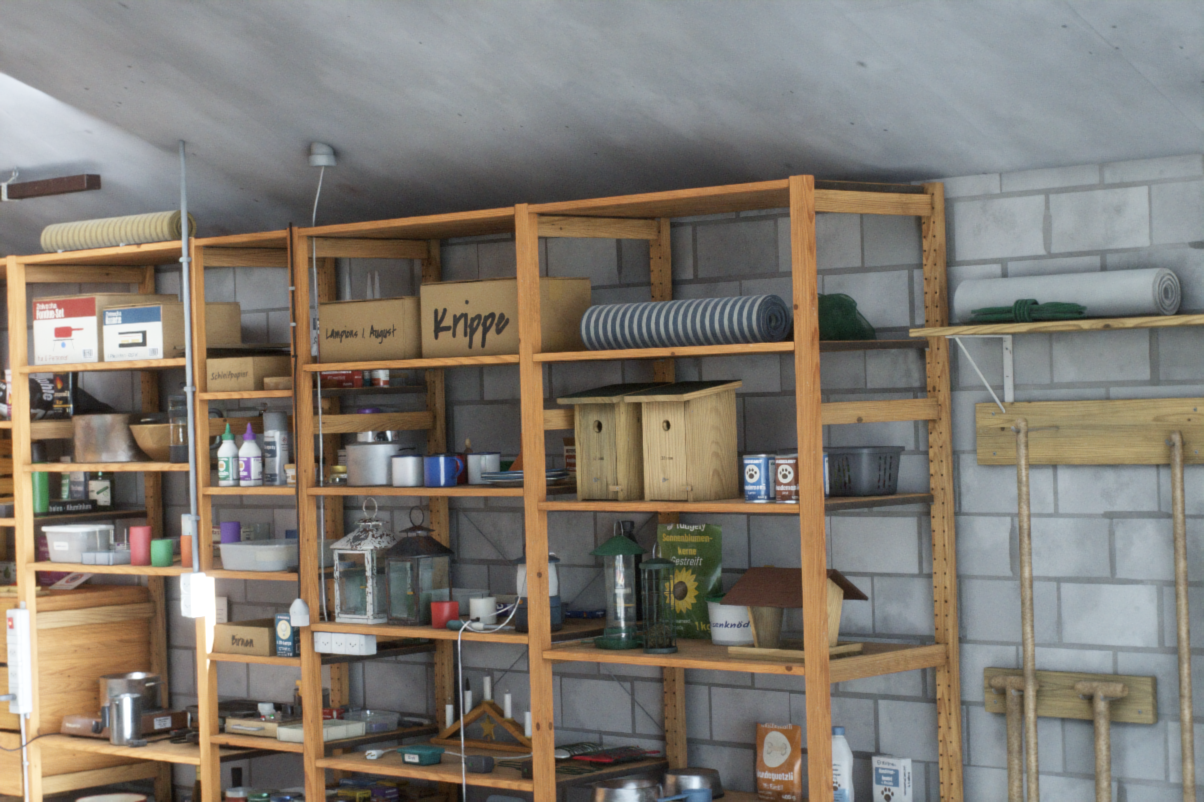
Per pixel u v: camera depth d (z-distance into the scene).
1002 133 5.808
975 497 6.066
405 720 7.298
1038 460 5.915
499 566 7.156
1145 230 5.739
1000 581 6.024
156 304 7.399
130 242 7.468
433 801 7.212
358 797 7.195
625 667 6.841
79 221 8.081
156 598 8.130
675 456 6.107
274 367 7.122
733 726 6.591
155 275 8.182
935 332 5.811
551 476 6.454
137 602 8.132
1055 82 5.519
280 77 6.612
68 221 8.109
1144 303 5.613
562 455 6.982
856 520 6.307
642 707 6.786
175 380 8.125
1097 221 5.822
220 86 6.773
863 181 6.244
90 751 7.996
